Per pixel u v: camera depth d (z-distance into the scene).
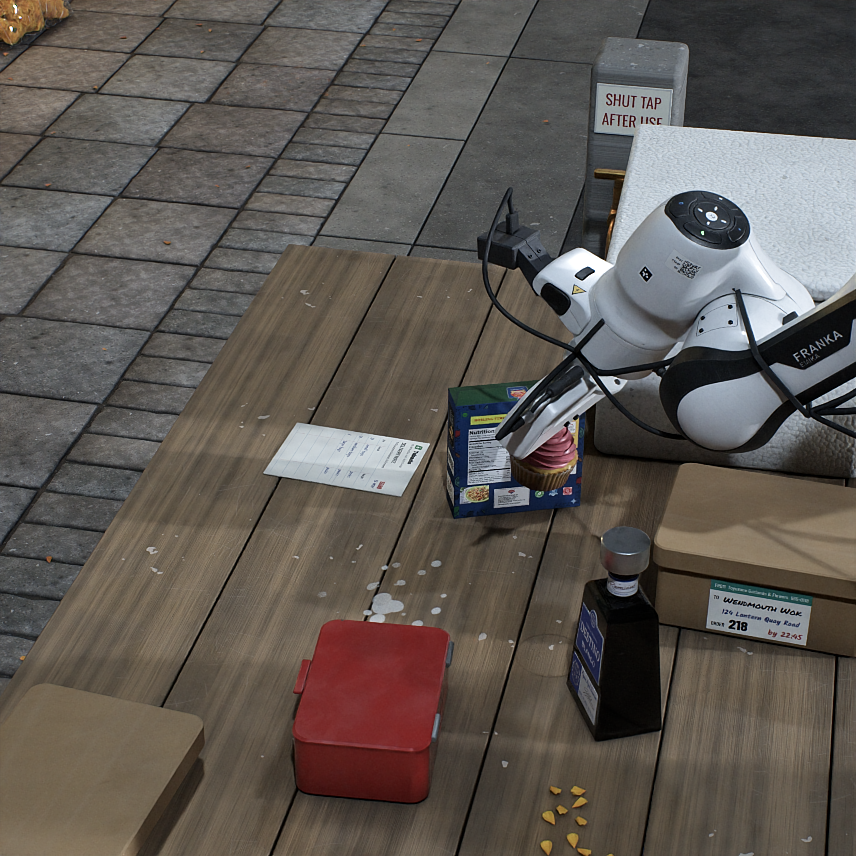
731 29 5.399
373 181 4.475
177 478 1.944
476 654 1.701
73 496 3.326
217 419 2.044
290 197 4.403
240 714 1.628
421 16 5.478
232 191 4.427
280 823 1.515
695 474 1.792
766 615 1.699
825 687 1.665
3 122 4.775
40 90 4.962
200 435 2.016
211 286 4.018
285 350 2.175
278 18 5.453
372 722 1.528
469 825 1.514
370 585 1.789
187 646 1.707
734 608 1.705
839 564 1.669
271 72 5.085
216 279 4.045
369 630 1.631
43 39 5.291
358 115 4.835
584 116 4.831
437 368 2.143
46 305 3.939
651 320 1.603
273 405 2.070
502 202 1.690
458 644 1.714
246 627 1.732
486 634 1.726
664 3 5.586
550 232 4.247
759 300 1.571
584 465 1.972
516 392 1.841
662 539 1.700
